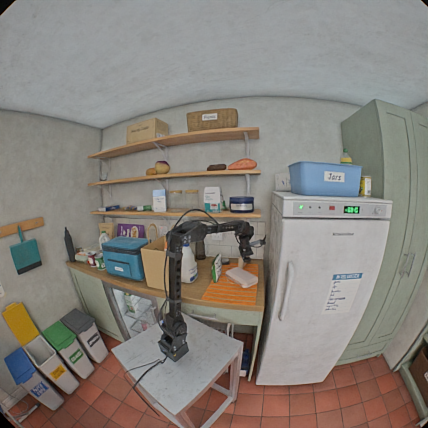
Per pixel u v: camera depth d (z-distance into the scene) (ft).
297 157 3.789
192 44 1.812
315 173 2.195
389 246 2.156
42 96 1.824
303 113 3.537
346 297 2.080
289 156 3.831
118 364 3.248
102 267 3.562
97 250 4.437
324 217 2.026
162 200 4.117
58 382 1.504
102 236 4.168
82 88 2.256
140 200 4.936
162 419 1.852
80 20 0.701
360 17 0.636
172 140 3.854
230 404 2.410
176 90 3.300
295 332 2.374
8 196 1.985
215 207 3.806
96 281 3.503
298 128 3.647
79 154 4.135
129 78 2.469
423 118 1.433
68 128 3.512
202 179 4.405
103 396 2.026
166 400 1.113
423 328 1.482
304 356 2.427
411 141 1.678
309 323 2.291
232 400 2.334
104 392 2.160
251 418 1.959
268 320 2.803
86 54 1.390
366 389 1.691
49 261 3.160
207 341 2.137
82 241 4.438
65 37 0.838
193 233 1.912
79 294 3.944
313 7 0.815
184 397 1.186
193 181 4.467
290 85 2.962
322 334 2.271
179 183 4.562
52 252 3.297
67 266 3.763
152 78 2.653
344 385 2.154
